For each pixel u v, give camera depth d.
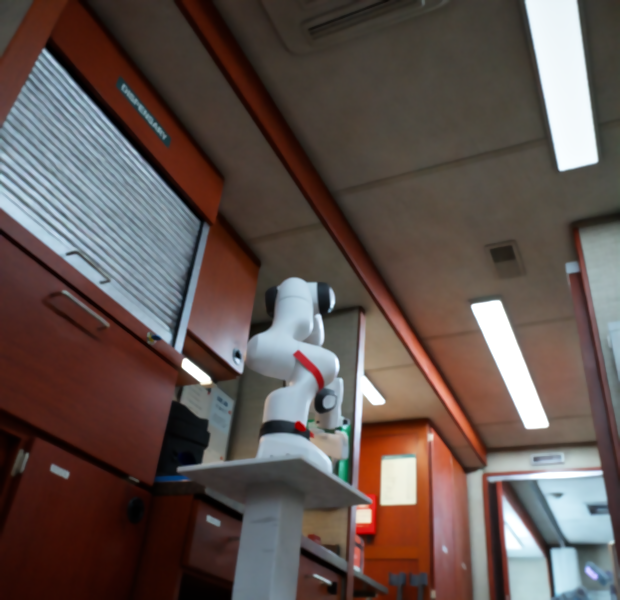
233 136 2.138
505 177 2.381
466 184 2.431
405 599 3.408
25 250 1.427
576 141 2.176
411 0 1.784
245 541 1.418
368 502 1.531
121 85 1.838
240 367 2.404
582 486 5.139
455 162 2.338
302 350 1.663
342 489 1.464
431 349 3.514
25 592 1.268
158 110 1.989
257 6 1.897
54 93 1.632
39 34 1.351
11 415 1.315
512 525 5.737
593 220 2.517
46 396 1.400
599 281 2.366
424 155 2.328
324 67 2.053
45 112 1.590
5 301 1.345
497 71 2.005
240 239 2.578
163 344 1.808
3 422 1.314
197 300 2.219
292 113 2.223
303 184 2.300
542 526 6.205
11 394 1.319
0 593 1.219
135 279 1.797
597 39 1.882
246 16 1.928
